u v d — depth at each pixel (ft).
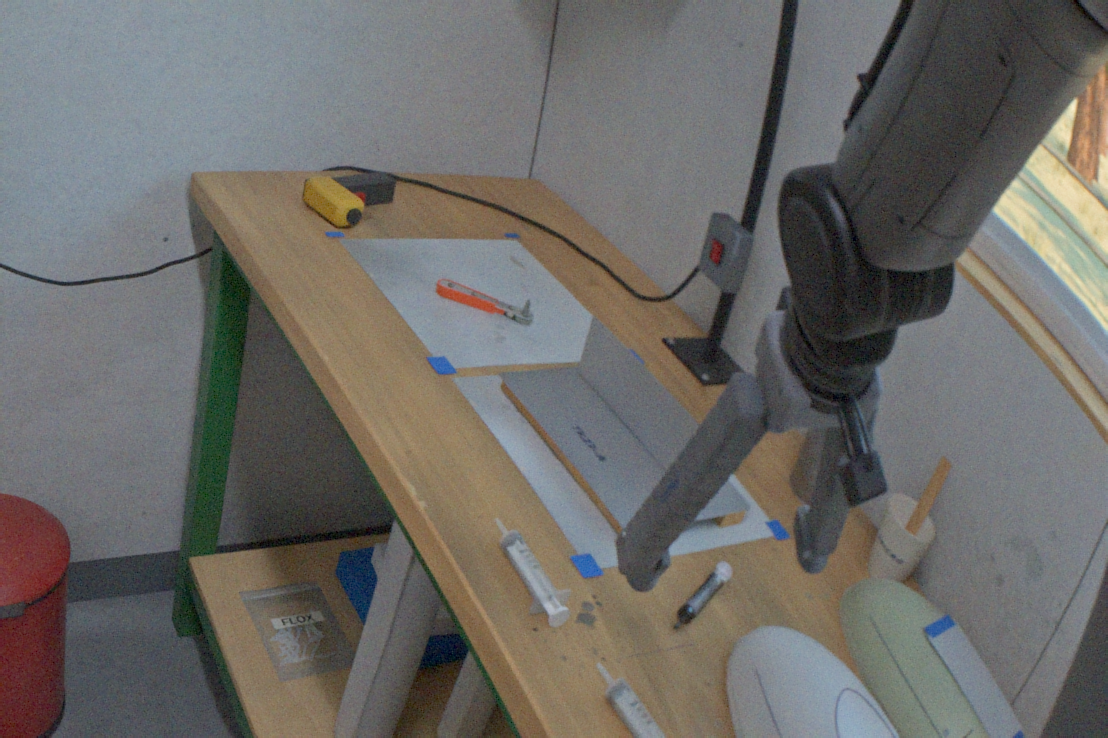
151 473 6.241
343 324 3.895
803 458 3.160
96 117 4.816
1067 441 1.980
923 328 2.727
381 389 3.579
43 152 4.888
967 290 2.436
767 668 2.393
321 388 3.763
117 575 6.707
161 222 5.232
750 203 3.365
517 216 4.765
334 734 5.185
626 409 3.338
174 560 6.714
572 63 4.710
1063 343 2.110
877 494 1.430
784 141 3.317
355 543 6.256
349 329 3.870
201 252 5.204
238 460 6.295
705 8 3.563
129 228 5.224
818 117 3.063
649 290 4.321
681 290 3.833
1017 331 2.193
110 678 6.330
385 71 4.858
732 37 3.449
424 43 4.778
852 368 1.391
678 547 2.986
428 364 3.713
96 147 4.916
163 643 6.544
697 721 2.468
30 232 5.147
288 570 6.077
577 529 3.043
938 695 2.202
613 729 2.466
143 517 6.443
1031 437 2.186
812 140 3.140
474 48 4.821
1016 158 0.694
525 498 3.159
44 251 5.227
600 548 2.979
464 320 3.957
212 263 5.126
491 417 3.469
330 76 4.843
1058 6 0.394
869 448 1.421
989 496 2.451
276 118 4.955
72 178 5.000
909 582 2.861
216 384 5.427
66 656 6.454
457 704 4.940
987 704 2.089
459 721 4.955
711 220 3.506
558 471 3.257
